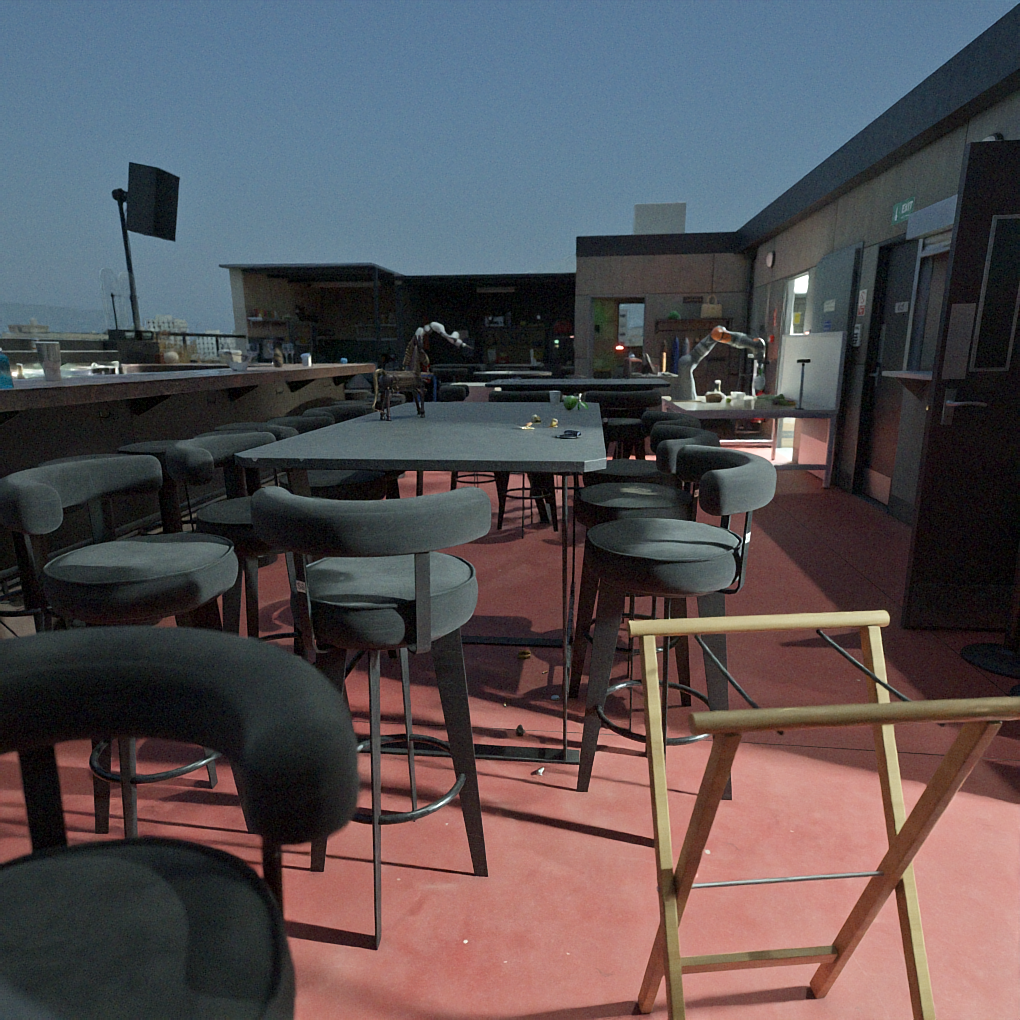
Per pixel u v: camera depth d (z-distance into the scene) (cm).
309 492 189.3
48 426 352.3
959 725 240.2
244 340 1099.3
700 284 1053.7
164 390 399.1
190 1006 53.2
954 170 453.1
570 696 258.1
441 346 1385.3
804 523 509.6
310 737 52.7
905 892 115.7
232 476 235.4
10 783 212.6
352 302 1385.1
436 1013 138.1
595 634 192.9
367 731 237.0
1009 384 293.6
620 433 450.3
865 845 183.1
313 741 52.6
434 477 700.6
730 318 1024.1
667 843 113.4
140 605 154.8
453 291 1309.8
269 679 60.5
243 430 420.5
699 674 276.4
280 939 60.6
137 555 168.5
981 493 304.2
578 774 203.1
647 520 197.3
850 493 611.2
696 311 1062.9
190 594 160.7
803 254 764.2
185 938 59.2
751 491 159.6
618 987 143.2
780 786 206.8
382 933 156.4
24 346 633.7
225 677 63.2
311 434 207.7
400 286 1152.4
